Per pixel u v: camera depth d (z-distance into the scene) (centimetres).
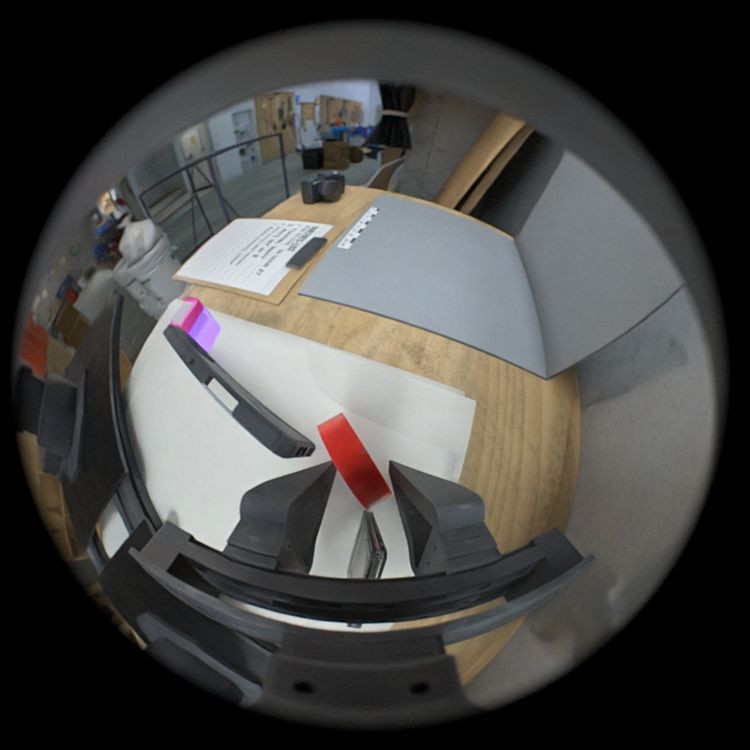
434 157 85.4
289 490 7.0
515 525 17.1
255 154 281.2
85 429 8.1
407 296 27.0
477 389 23.4
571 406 23.9
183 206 201.2
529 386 24.4
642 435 9.6
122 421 13.3
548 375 24.2
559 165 14.6
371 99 397.6
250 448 16.1
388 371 20.0
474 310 27.5
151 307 84.6
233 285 26.0
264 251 29.3
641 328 11.7
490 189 92.2
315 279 27.0
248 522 5.2
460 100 34.8
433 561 5.2
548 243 25.6
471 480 19.3
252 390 18.1
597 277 14.4
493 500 18.5
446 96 35.0
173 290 78.4
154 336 19.1
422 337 25.4
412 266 29.7
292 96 167.3
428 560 5.6
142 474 12.5
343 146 234.3
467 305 27.7
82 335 74.6
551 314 25.3
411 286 27.9
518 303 29.8
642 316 7.6
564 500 18.0
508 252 37.0
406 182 111.8
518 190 55.4
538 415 22.8
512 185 61.1
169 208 183.0
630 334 14.3
